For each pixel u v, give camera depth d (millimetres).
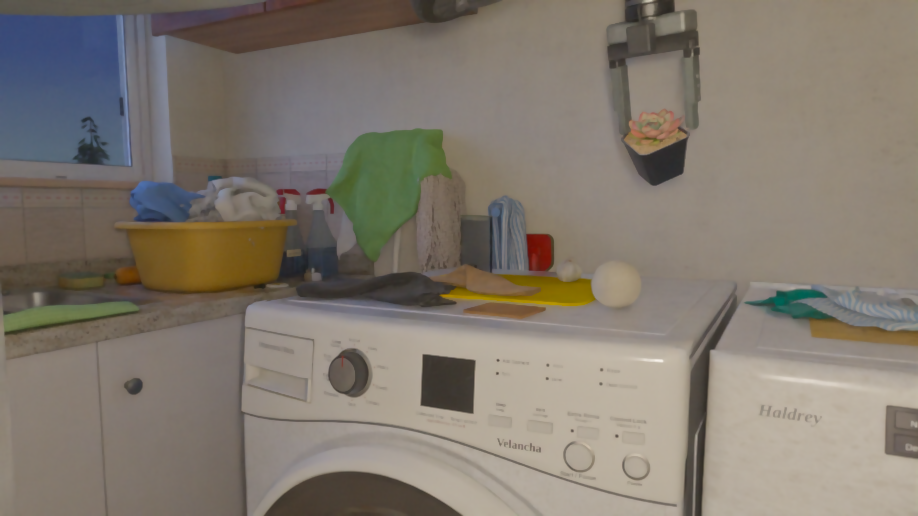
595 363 713
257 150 2094
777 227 1372
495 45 1653
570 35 1555
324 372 886
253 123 2092
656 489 691
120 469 1225
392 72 1814
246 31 1831
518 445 745
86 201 1738
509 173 1665
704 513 676
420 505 773
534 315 887
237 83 2112
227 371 1449
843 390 616
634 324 818
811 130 1326
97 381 1177
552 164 1606
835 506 609
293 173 2017
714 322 922
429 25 1743
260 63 2055
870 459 600
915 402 588
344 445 847
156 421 1291
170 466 1325
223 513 1457
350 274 1896
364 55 1855
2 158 1655
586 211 1574
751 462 649
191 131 2039
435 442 796
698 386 782
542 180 1622
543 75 1597
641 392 696
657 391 691
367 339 845
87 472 1168
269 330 959
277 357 945
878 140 1272
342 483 828
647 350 699
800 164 1341
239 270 1570
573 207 1589
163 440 1307
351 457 803
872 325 803
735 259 1418
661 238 1492
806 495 622
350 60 1881
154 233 1486
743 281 1414
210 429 1413
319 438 894
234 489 1483
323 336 888
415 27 1764
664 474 688
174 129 1983
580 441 716
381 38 1822
